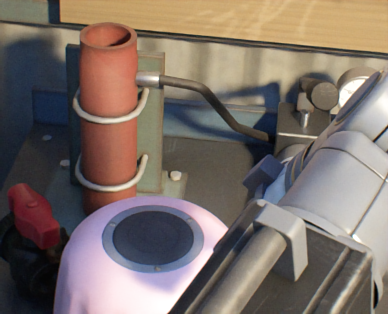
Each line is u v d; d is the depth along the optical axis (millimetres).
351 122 516
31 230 998
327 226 456
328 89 856
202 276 446
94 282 812
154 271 816
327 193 476
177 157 1314
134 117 1093
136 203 893
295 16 1220
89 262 825
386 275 639
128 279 807
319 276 440
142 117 1161
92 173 1129
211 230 868
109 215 875
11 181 1244
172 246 843
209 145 1344
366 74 1190
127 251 833
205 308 392
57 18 1299
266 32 1236
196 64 1382
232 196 1246
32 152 1302
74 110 1164
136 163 1155
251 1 1214
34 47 1394
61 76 1398
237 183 1271
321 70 1357
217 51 1355
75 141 1189
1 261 1112
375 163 494
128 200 900
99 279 811
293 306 430
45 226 988
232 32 1240
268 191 627
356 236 464
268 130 1334
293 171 600
